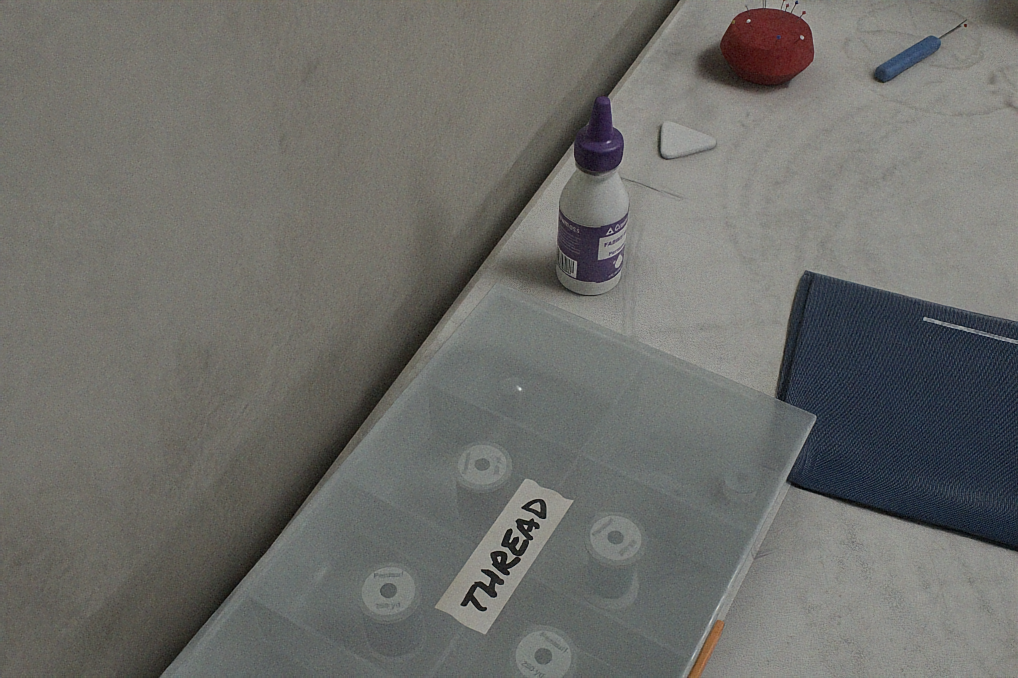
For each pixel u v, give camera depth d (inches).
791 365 25.15
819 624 20.85
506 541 19.54
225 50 18.06
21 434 16.67
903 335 25.84
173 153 17.72
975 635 20.71
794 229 28.67
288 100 20.26
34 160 15.03
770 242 28.32
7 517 17.02
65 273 16.36
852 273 27.53
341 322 25.40
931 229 28.69
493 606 18.66
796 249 28.14
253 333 21.94
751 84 33.24
